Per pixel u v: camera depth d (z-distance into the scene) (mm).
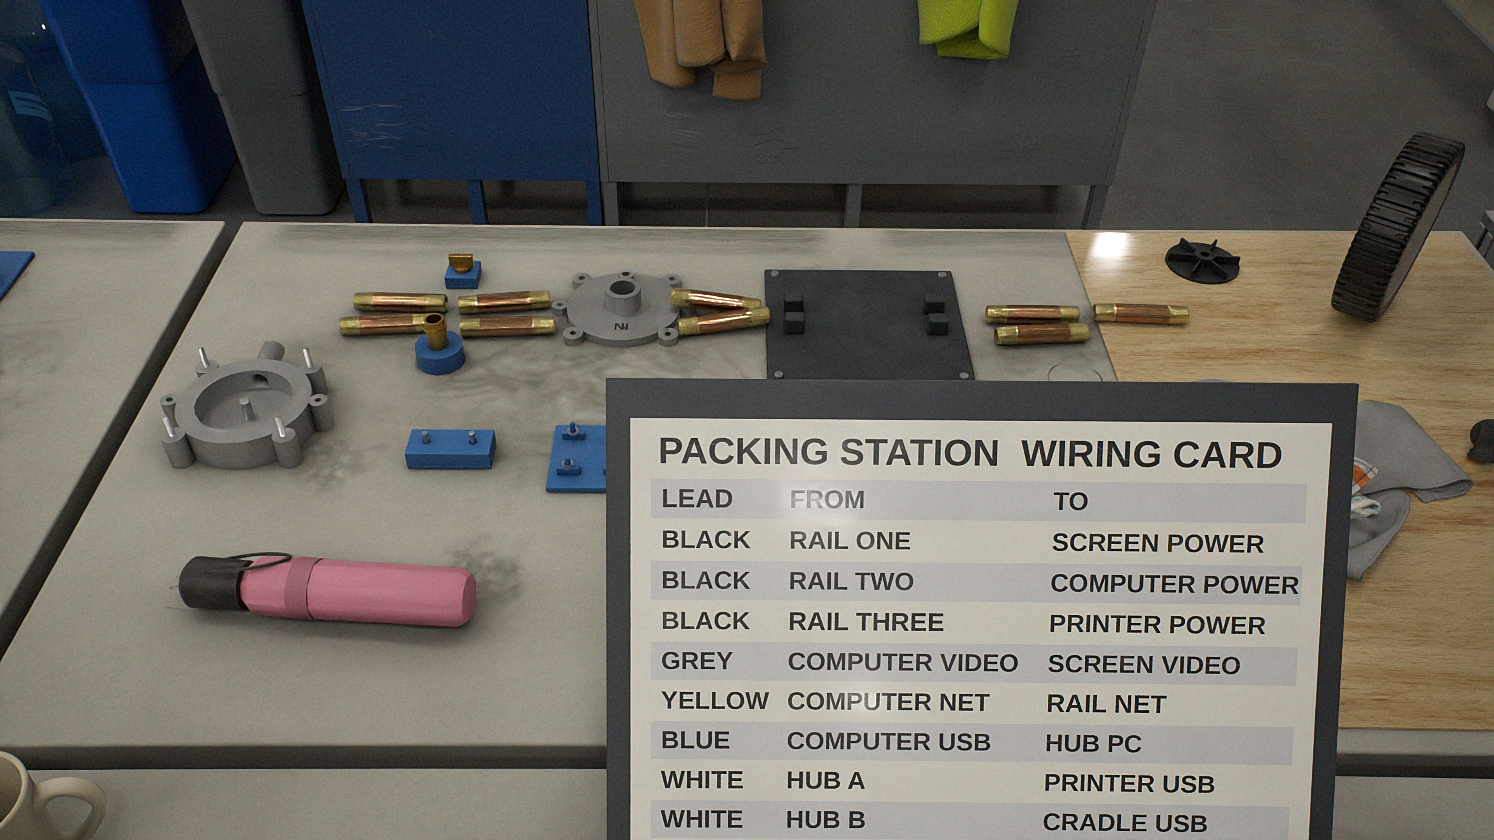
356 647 1054
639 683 767
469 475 1211
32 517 1164
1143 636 766
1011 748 774
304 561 1057
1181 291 1448
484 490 1196
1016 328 1362
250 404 1243
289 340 1366
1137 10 2705
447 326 1388
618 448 752
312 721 999
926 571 761
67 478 1203
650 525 756
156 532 1151
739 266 1482
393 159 2942
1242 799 778
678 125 2883
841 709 770
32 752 987
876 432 751
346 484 1200
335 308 1411
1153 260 1495
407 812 939
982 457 753
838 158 2940
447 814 938
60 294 1424
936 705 770
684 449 751
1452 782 970
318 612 1047
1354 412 752
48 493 1187
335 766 1003
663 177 2973
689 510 756
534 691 1022
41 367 1327
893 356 1347
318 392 1289
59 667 1037
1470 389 1320
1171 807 778
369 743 985
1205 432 752
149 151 2997
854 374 1323
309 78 2913
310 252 1494
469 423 1267
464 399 1295
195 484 1198
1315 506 758
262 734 990
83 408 1279
